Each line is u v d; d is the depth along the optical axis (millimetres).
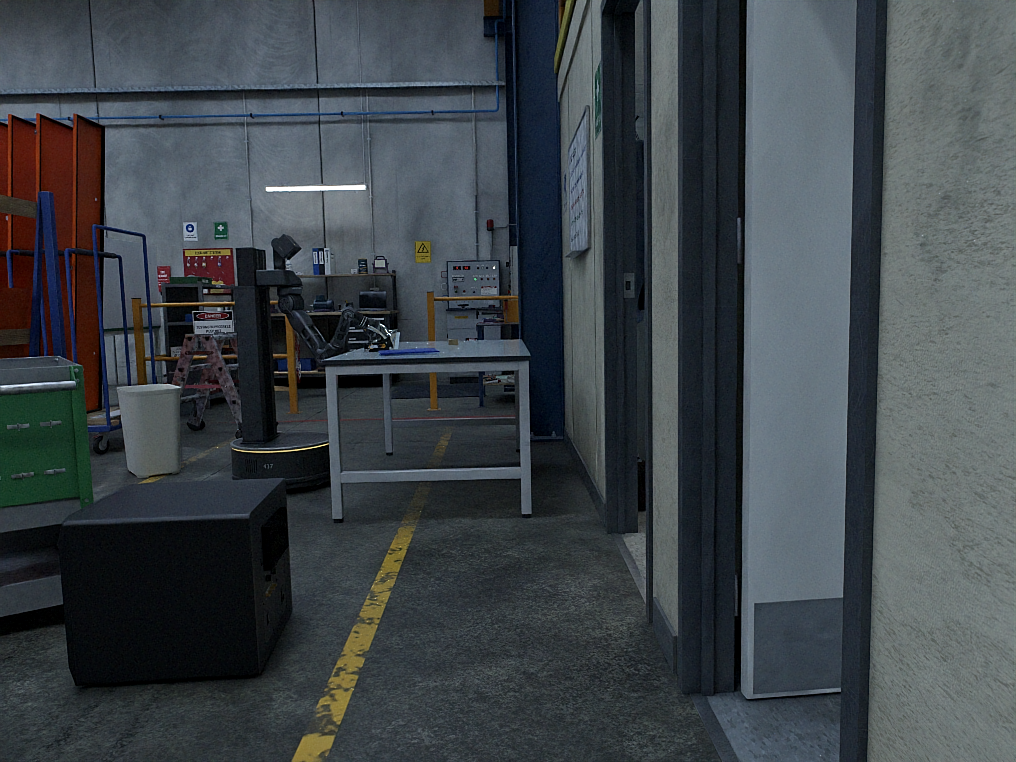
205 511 1939
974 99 679
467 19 9403
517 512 3480
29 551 2814
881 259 852
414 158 9562
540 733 1681
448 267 9533
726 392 1763
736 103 1697
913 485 796
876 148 841
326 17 9372
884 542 860
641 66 4843
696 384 1760
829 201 1686
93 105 9429
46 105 9419
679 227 1751
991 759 677
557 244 5239
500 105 9515
